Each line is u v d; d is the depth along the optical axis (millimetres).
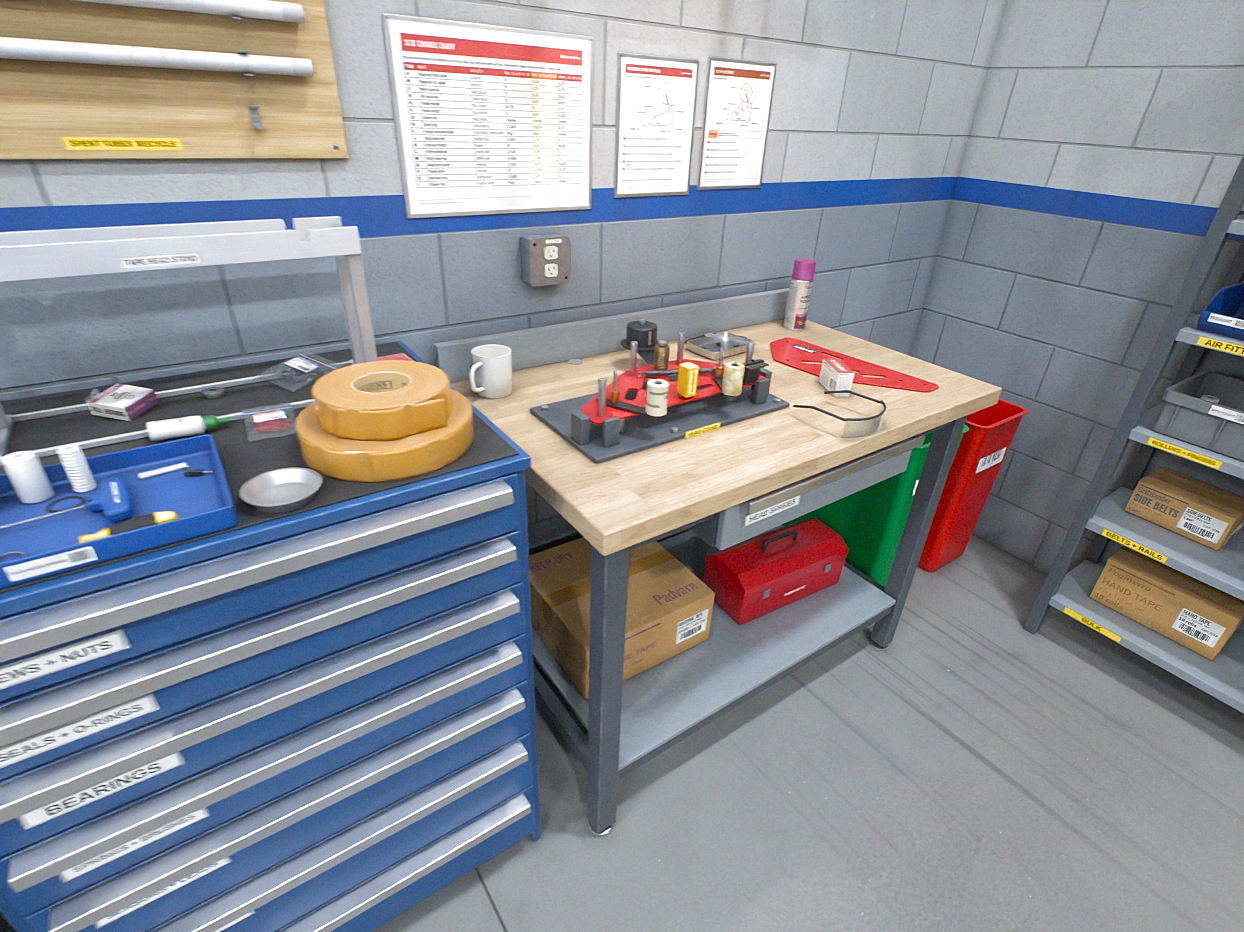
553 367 1575
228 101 1051
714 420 1329
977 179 2266
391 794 1096
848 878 1425
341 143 1167
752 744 1713
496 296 1482
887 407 1455
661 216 1650
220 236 914
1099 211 2000
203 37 1001
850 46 1771
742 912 1355
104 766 750
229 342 1210
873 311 2369
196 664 761
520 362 1542
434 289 1392
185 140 1041
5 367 1041
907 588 1921
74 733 744
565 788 1579
